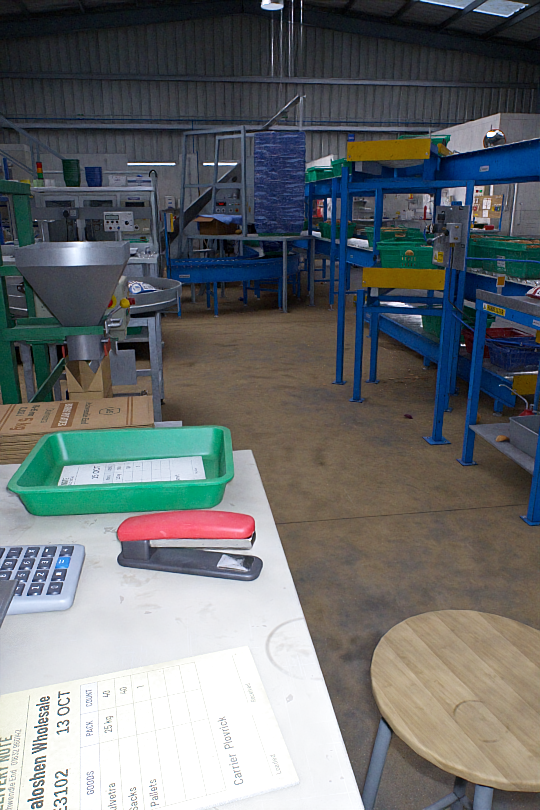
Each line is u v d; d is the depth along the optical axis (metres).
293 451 3.255
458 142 14.713
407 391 4.295
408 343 5.276
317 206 15.750
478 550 2.306
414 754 1.448
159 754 0.400
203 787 0.377
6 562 0.592
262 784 0.379
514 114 12.809
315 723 0.428
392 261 3.737
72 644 0.507
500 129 12.863
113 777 0.384
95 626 0.529
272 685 0.462
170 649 0.501
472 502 2.680
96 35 15.642
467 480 2.896
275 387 4.412
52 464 0.837
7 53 15.482
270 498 2.731
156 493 0.710
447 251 3.073
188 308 7.900
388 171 5.042
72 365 2.013
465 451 3.063
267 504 0.745
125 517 0.716
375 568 2.197
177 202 17.087
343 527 2.480
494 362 3.986
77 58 15.735
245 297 8.025
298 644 0.506
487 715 0.783
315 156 17.294
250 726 0.422
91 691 0.453
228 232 8.261
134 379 2.871
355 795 0.375
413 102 17.223
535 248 3.482
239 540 0.588
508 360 3.806
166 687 0.457
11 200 5.180
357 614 1.949
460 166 4.146
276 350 5.550
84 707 0.439
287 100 16.762
